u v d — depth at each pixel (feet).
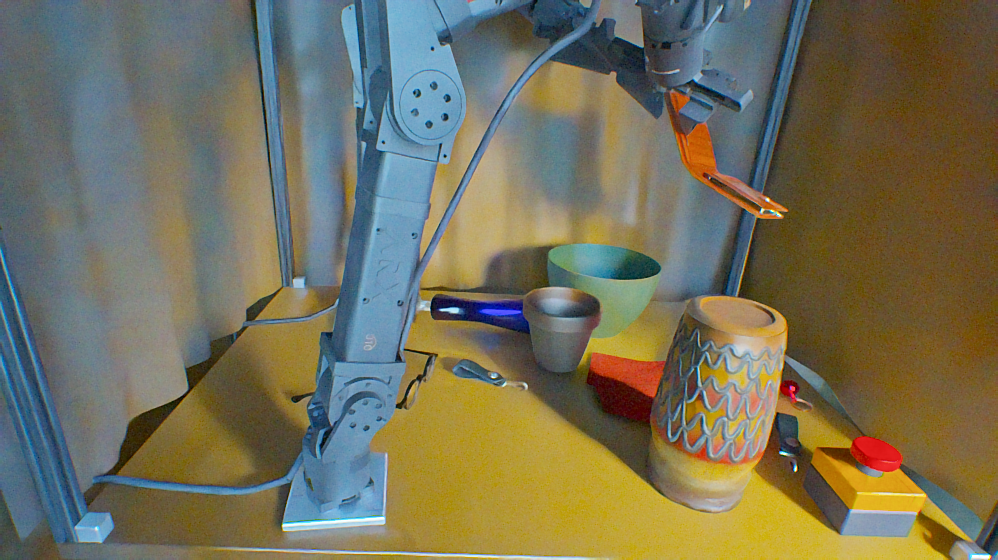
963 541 1.639
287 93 2.945
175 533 1.572
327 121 2.996
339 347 1.533
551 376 2.498
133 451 2.226
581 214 3.237
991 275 1.759
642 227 3.316
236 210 2.778
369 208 1.373
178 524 1.602
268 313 2.934
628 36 2.872
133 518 1.613
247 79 2.700
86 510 1.550
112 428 1.826
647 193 3.233
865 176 2.372
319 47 2.849
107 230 1.803
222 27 2.485
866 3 2.404
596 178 3.126
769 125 2.938
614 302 2.635
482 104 3.015
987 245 1.765
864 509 1.663
